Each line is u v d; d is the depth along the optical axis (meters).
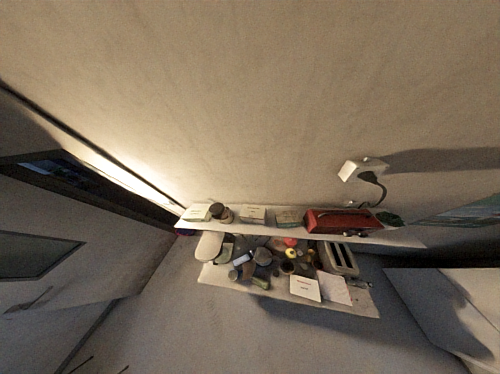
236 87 0.239
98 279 1.119
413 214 0.564
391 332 0.986
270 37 0.182
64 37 0.209
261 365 0.946
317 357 0.940
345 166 0.360
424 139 0.278
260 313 1.181
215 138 0.346
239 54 0.201
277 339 1.038
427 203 0.480
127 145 0.414
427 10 0.149
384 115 0.248
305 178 0.444
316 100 0.241
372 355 0.914
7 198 0.752
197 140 0.359
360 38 0.173
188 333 1.139
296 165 0.395
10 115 0.367
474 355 0.704
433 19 0.154
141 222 1.573
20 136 0.443
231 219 0.561
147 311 1.314
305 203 0.604
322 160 0.365
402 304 1.100
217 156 0.405
